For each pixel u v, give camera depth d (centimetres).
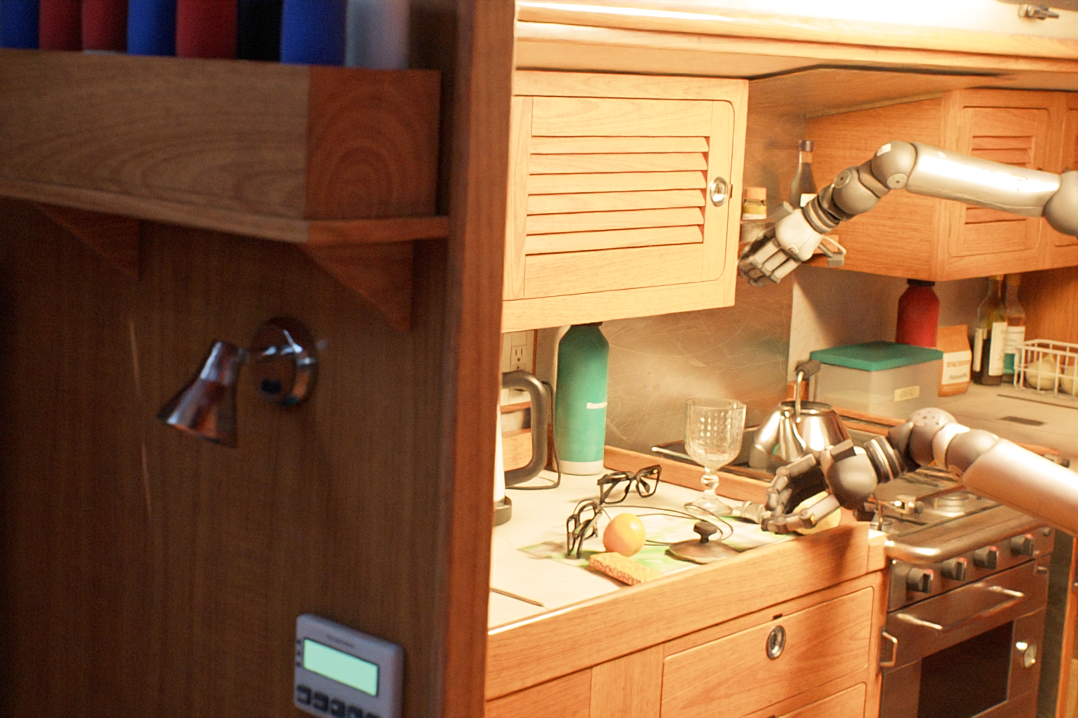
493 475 131.3
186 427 137.0
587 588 221.9
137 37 130.0
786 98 295.5
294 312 138.9
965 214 320.4
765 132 320.7
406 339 130.6
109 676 160.2
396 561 133.4
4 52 140.0
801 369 293.2
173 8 130.0
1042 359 377.9
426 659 132.0
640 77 246.1
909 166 272.9
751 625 230.8
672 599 216.4
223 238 144.0
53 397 162.6
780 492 237.7
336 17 118.7
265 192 120.0
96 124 132.5
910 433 235.9
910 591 264.5
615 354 297.8
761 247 295.2
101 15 133.4
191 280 147.3
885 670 262.7
